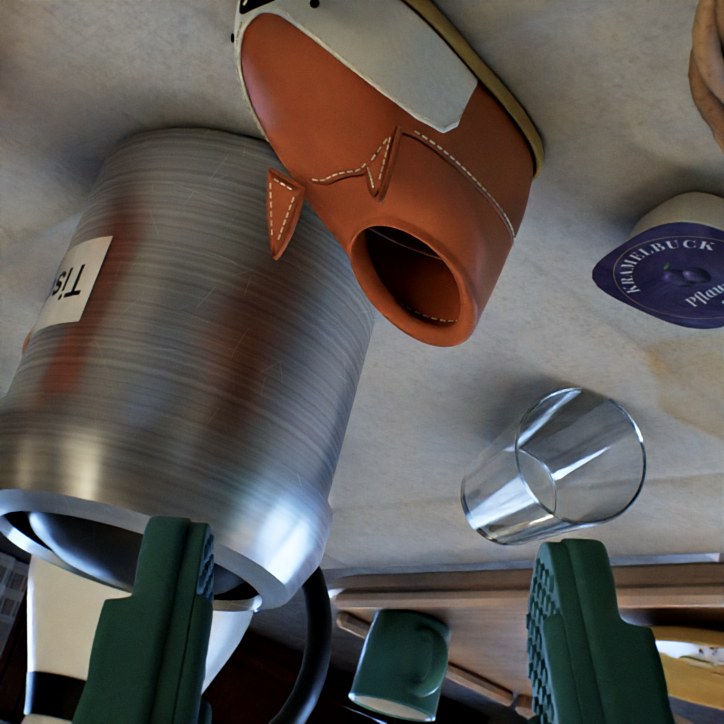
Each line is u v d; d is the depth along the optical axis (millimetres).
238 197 473
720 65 290
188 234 466
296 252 474
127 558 457
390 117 383
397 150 373
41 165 550
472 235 403
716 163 431
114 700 190
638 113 418
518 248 513
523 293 542
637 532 762
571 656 206
